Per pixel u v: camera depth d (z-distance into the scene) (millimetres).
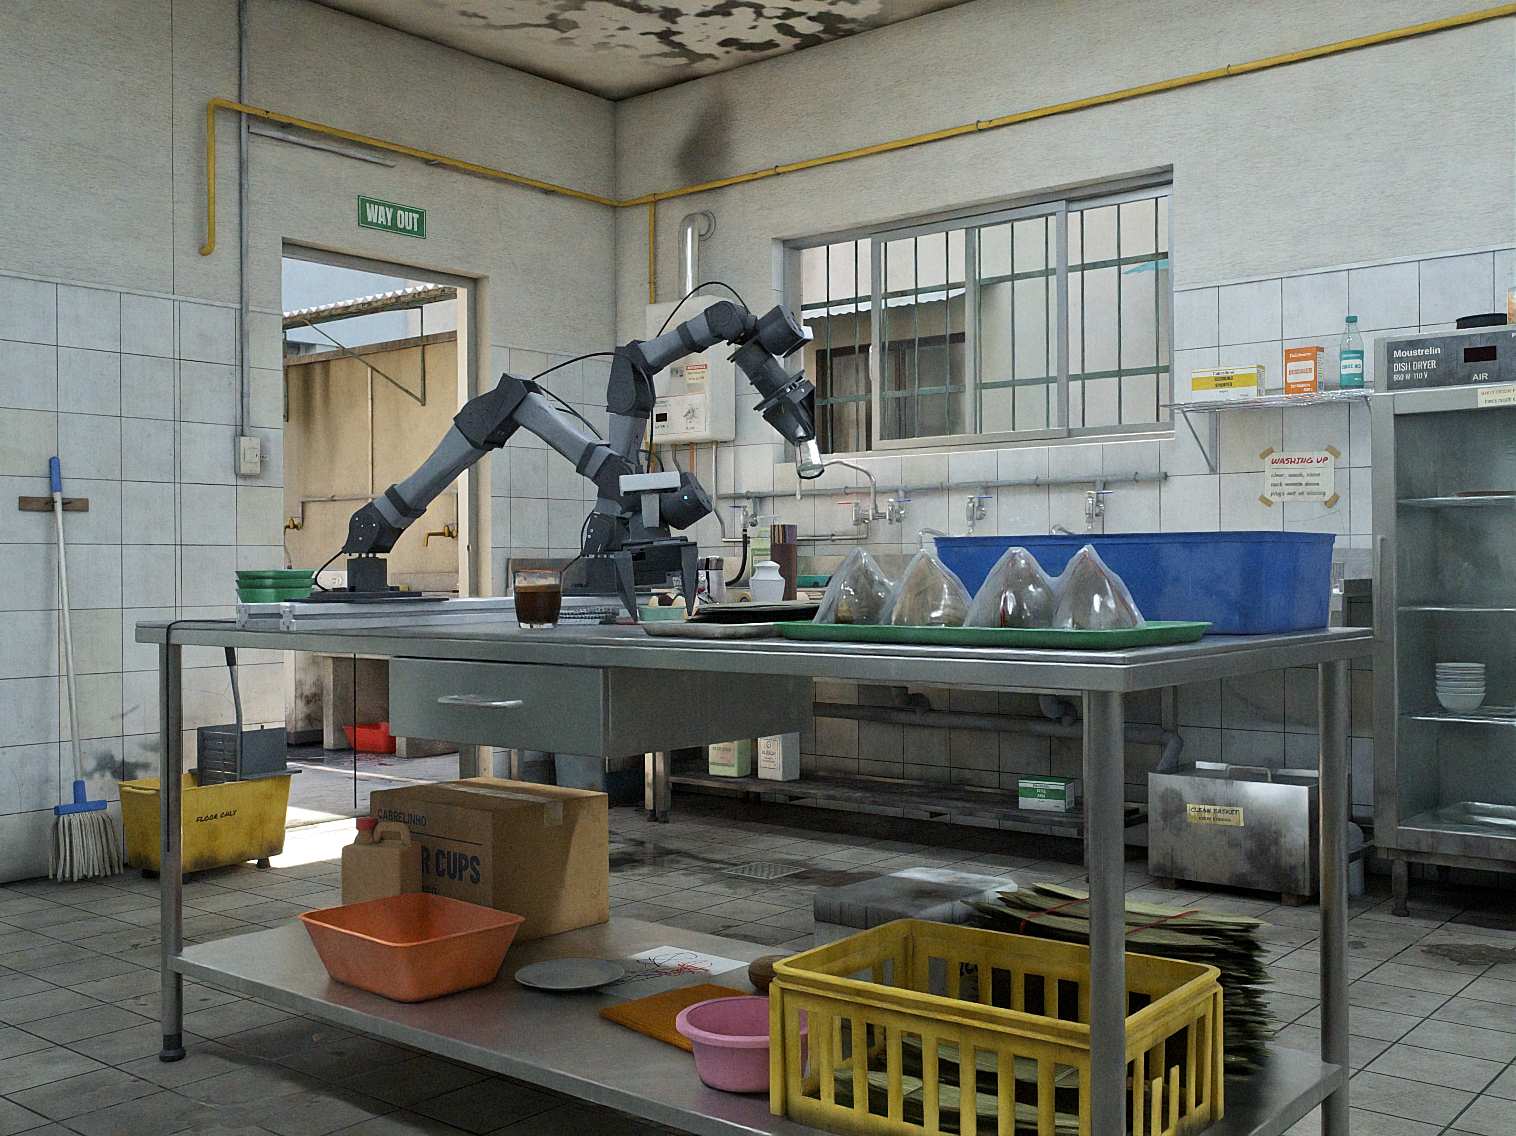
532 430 2390
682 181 6196
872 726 5604
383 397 8197
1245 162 4698
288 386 8764
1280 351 4631
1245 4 4696
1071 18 5075
